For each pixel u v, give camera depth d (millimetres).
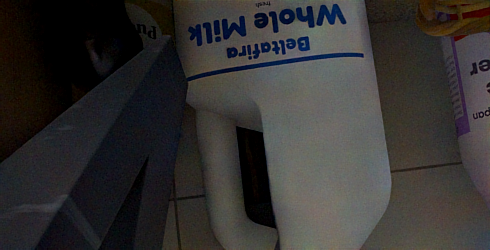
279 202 329
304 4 343
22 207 62
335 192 329
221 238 364
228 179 367
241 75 339
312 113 334
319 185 328
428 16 372
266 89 337
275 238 361
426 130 558
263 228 366
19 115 350
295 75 338
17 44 357
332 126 333
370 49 358
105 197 71
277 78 338
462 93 473
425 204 547
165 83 88
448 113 562
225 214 363
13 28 353
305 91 336
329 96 336
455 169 554
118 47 336
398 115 558
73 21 333
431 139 557
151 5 414
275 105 336
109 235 80
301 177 329
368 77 347
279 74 338
